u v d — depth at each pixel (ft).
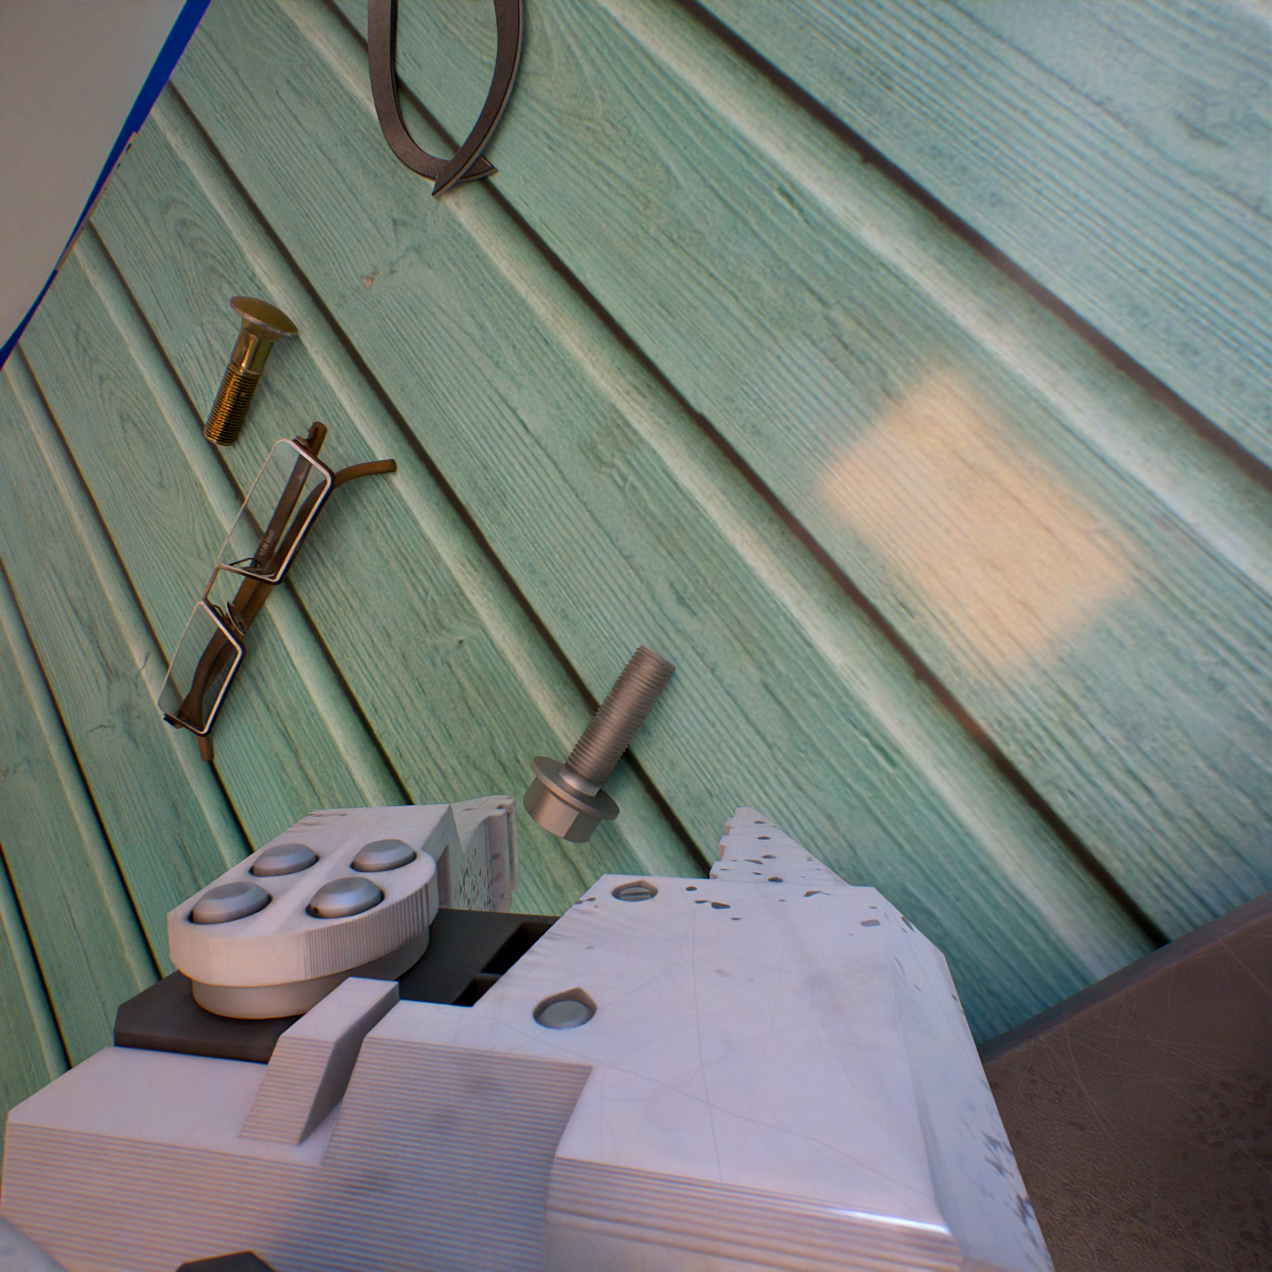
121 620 1.016
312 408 0.868
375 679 0.799
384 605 0.799
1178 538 0.489
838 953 0.187
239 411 0.893
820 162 0.611
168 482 0.986
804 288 0.611
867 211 0.592
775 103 0.631
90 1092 0.172
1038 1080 0.407
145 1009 0.200
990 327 0.547
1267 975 0.367
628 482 0.675
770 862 0.322
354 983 0.188
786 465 0.610
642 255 0.681
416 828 0.269
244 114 0.954
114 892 0.989
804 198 0.615
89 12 0.974
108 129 1.068
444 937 0.234
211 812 0.910
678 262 0.664
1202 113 0.498
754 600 0.616
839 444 0.592
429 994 0.200
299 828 0.275
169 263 1.011
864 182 0.594
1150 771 0.489
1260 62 0.486
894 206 0.582
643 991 0.173
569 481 0.703
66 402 1.108
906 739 0.558
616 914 0.216
